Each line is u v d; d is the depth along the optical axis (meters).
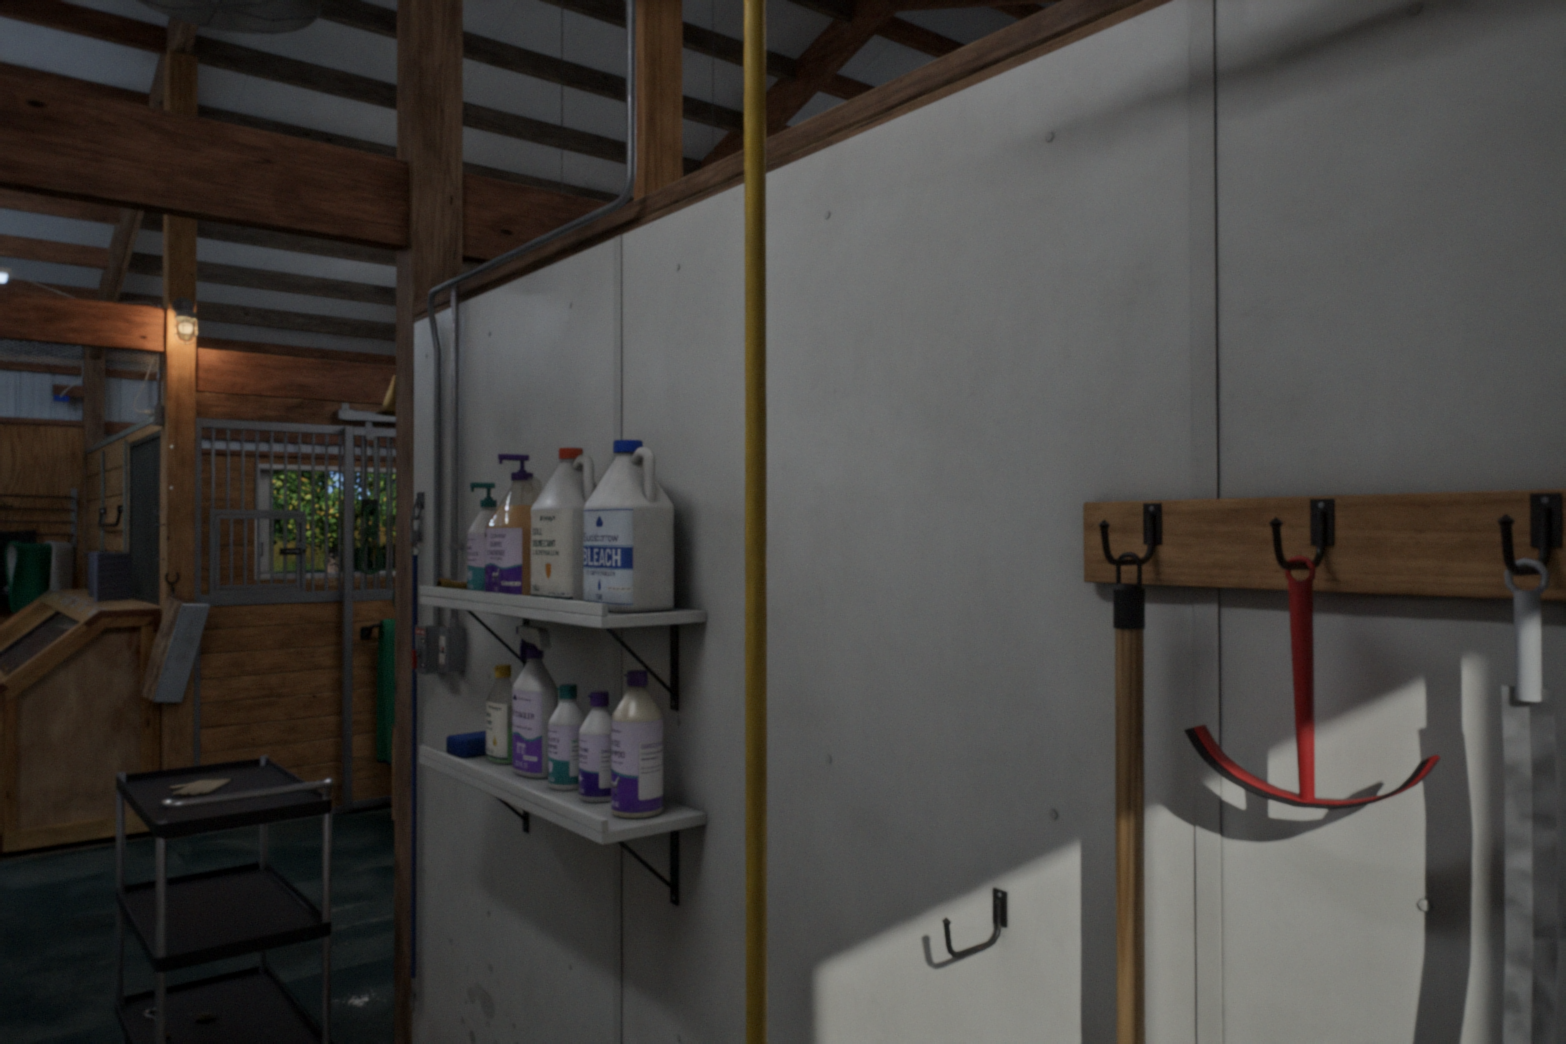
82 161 2.544
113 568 6.580
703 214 1.879
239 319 9.035
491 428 2.565
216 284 8.691
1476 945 0.943
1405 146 0.993
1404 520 0.972
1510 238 0.927
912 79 1.492
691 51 7.230
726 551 1.819
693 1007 1.885
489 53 6.745
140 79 6.506
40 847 5.748
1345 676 1.031
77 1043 3.531
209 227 7.860
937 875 1.439
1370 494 0.997
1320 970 1.047
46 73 6.300
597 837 1.742
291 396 6.330
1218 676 1.129
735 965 1.790
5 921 4.648
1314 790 0.993
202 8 1.581
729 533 1.812
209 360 6.068
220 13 1.692
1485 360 0.941
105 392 9.048
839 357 1.600
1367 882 1.014
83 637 5.745
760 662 1.116
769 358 1.731
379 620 6.541
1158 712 1.186
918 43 7.425
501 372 2.523
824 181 1.629
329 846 3.153
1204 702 1.140
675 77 2.121
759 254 1.122
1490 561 0.919
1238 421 1.116
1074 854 1.270
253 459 9.574
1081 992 1.261
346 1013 3.748
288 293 9.022
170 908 3.330
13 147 2.463
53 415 8.840
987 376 1.378
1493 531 0.918
